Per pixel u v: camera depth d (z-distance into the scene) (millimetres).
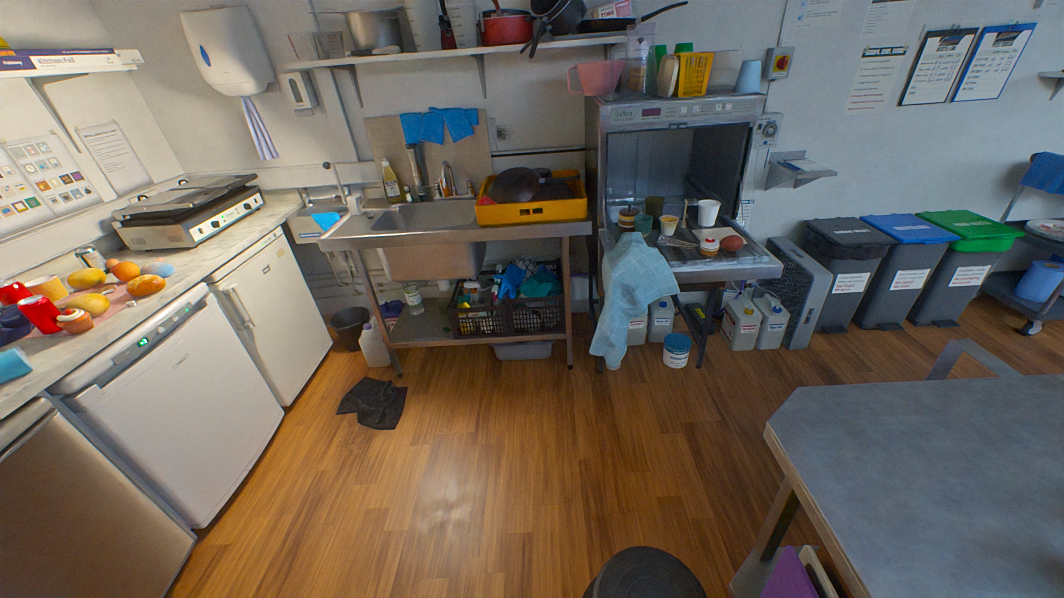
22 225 1536
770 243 2442
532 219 1779
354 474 1803
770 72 1922
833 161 2215
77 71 1511
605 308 1462
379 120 2049
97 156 1807
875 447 750
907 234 2086
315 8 1834
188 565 1520
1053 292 2082
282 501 1716
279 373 2061
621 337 1526
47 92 1619
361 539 1558
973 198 2333
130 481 1325
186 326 1537
